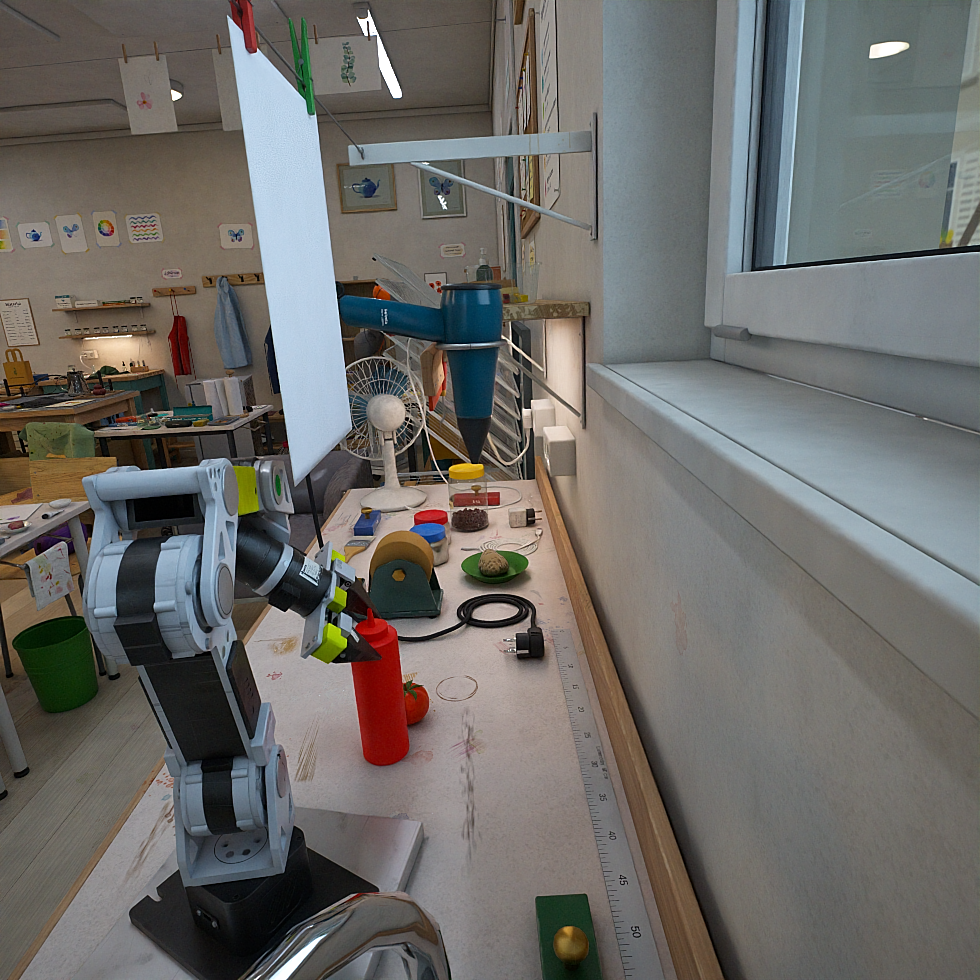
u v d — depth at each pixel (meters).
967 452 0.342
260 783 0.488
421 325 0.828
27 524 2.109
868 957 0.274
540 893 0.564
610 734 0.743
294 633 1.043
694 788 0.524
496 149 0.810
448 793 0.686
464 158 0.813
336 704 0.851
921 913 0.236
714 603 0.454
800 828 0.334
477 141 0.807
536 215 1.597
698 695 0.502
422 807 0.669
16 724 2.285
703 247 0.796
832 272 0.485
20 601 3.304
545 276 1.554
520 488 1.753
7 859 1.703
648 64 0.737
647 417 0.540
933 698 0.225
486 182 5.639
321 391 0.548
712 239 0.734
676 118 0.753
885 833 0.258
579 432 1.102
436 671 0.914
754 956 0.407
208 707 0.453
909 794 0.241
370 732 0.720
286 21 3.569
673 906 0.485
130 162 5.594
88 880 0.601
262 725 0.495
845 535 0.244
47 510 2.294
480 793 0.683
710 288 0.750
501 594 1.123
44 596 2.047
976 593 0.192
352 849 0.599
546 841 0.618
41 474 2.763
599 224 0.814
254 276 5.862
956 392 0.393
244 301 5.945
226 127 2.771
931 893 0.230
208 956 0.496
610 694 0.729
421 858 0.607
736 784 0.427
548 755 0.734
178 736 0.465
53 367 6.129
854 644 0.275
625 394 0.622
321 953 0.229
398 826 0.623
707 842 0.496
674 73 0.739
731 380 0.640
